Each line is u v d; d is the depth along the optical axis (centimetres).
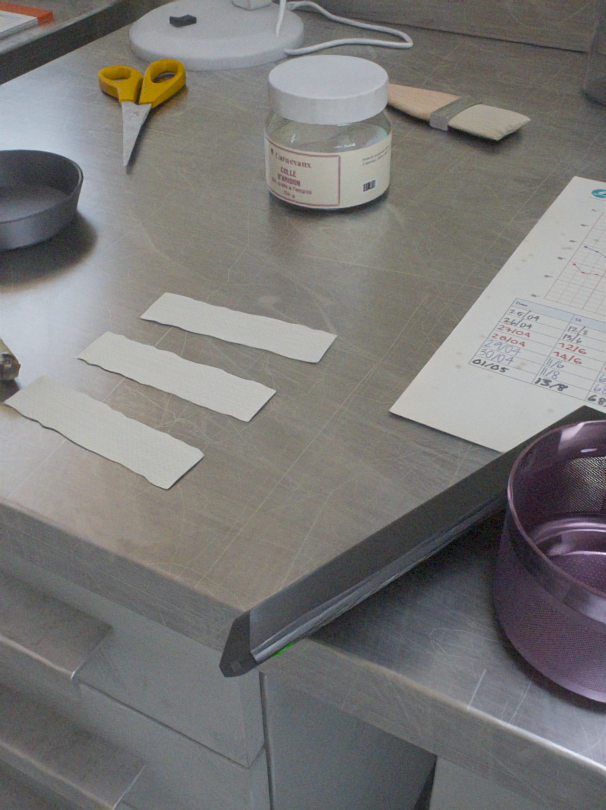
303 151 57.8
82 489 40.9
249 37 82.2
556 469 35.3
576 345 48.6
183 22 83.9
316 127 63.2
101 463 42.2
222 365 47.9
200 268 55.4
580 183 63.2
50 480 41.4
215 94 77.2
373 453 42.4
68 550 39.9
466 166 65.8
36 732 57.4
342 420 44.3
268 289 53.5
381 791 86.4
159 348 49.1
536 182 63.6
